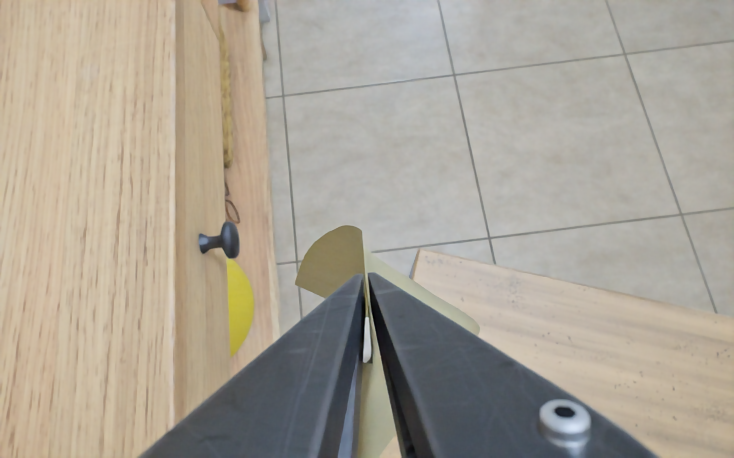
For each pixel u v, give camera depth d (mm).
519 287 331
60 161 315
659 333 318
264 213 962
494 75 1251
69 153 316
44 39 346
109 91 330
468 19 1309
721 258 1081
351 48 1294
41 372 273
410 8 1328
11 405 268
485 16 1310
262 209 965
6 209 305
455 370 58
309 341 70
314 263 201
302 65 1283
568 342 319
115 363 273
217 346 402
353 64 1278
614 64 1248
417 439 56
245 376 61
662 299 1058
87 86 332
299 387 58
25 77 336
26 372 273
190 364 336
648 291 1064
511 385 54
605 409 305
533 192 1147
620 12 1298
